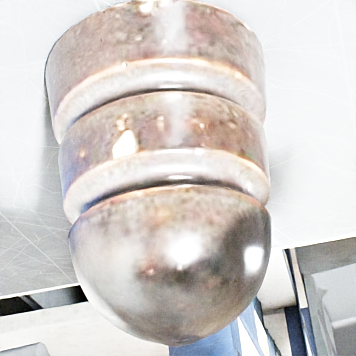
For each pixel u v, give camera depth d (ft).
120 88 0.625
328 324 0.388
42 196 0.954
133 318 0.583
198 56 0.621
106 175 0.595
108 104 0.609
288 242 1.166
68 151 0.633
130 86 0.623
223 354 1.304
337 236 1.163
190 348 1.324
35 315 1.449
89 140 0.609
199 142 0.587
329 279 0.407
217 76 0.634
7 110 0.776
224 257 0.567
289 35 0.708
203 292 0.566
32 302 3.464
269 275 5.005
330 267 10.049
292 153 0.913
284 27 0.696
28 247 1.092
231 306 0.589
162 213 0.560
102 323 1.447
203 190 0.570
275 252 4.644
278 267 4.885
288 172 0.957
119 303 0.579
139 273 0.561
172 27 0.626
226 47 0.641
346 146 0.910
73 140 0.627
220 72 0.632
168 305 0.567
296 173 0.961
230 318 0.604
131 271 0.562
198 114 0.598
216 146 0.592
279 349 6.766
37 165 0.882
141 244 0.558
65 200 0.638
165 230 0.557
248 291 0.596
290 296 5.442
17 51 0.692
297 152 0.912
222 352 1.306
